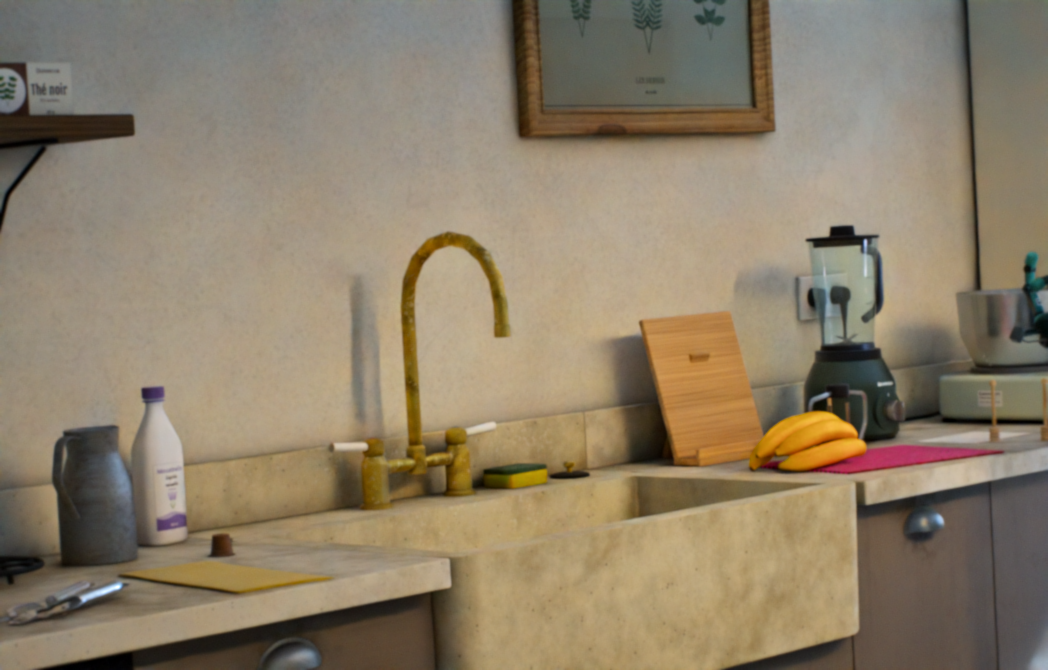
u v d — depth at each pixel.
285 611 3.016
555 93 4.235
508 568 3.286
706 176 4.540
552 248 4.247
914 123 5.007
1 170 3.451
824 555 3.779
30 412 3.484
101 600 3.004
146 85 3.630
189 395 3.686
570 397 4.278
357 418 3.925
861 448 4.063
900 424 4.821
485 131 4.132
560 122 4.227
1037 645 4.279
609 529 3.428
